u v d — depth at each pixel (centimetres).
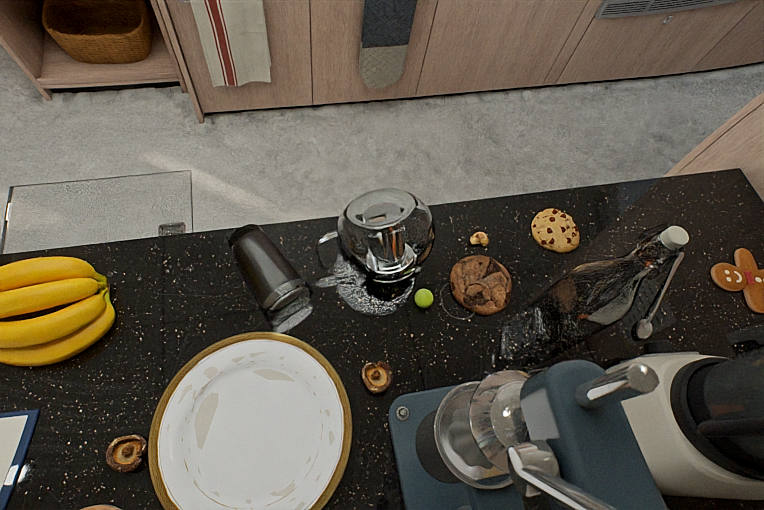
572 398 31.2
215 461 63.4
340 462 63.5
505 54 198.5
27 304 62.7
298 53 178.5
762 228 88.8
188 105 202.8
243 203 184.9
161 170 188.1
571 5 182.5
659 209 88.9
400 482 64.0
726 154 97.5
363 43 171.5
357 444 66.6
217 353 68.4
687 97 231.2
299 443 65.2
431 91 209.5
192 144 194.8
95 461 63.0
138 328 71.0
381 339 73.4
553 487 26.8
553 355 74.7
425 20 176.0
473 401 42.5
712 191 91.8
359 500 63.6
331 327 73.5
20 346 63.3
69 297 64.8
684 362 62.5
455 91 212.4
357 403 68.9
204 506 60.3
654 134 219.1
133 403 66.4
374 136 204.8
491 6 176.0
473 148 206.8
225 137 197.8
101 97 201.0
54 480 61.8
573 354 75.1
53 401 65.7
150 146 192.6
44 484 61.6
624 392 26.6
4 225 173.1
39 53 194.2
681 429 58.5
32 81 188.1
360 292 76.5
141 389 67.3
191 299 73.6
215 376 67.5
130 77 193.7
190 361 67.6
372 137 204.8
